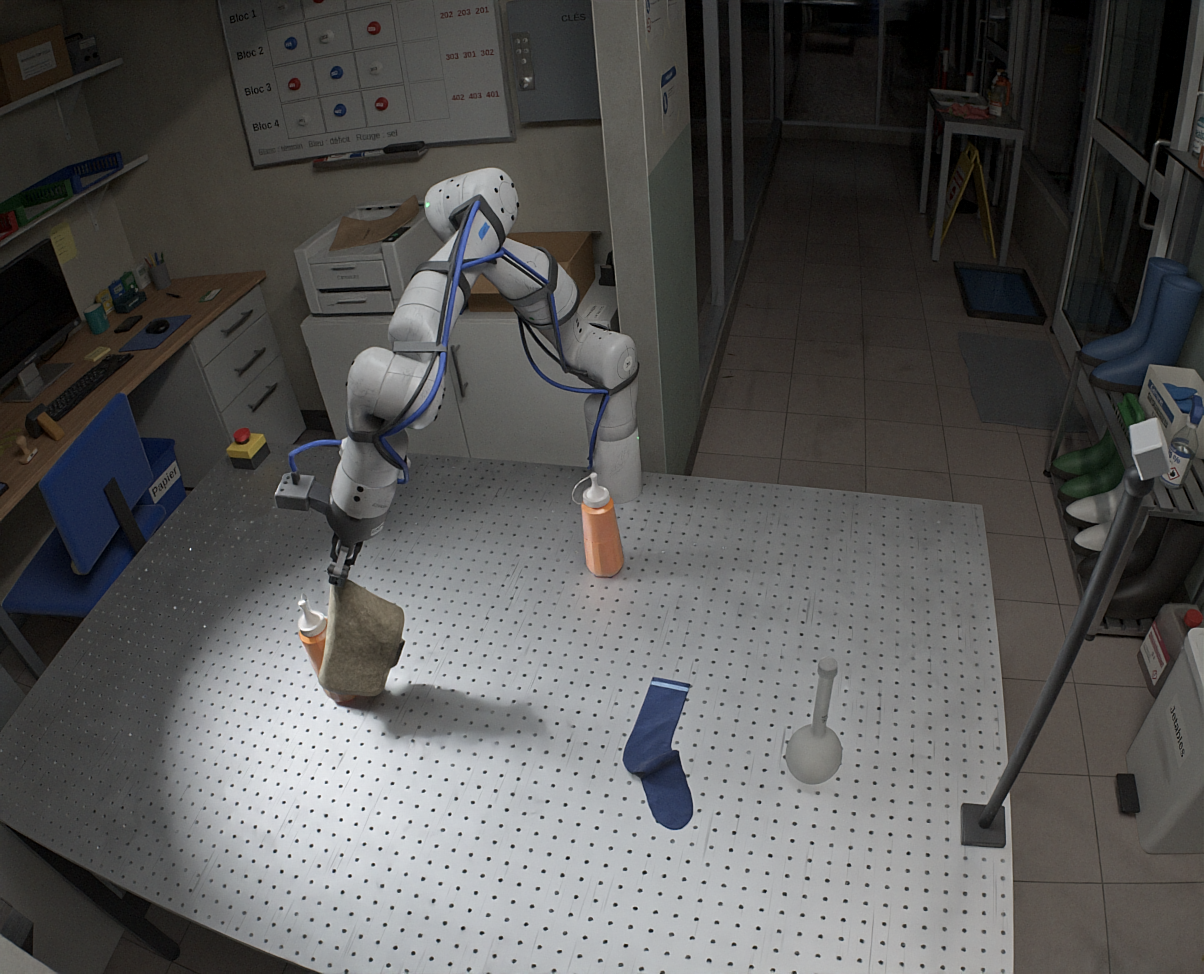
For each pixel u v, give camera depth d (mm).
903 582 1313
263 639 1284
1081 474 2526
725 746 1096
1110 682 1989
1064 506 2462
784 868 949
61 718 1148
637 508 1495
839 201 4923
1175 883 1525
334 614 1047
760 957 862
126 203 2565
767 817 1007
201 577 1411
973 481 2677
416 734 1131
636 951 876
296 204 2484
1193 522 1918
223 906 911
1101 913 1506
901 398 3089
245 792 1051
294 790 1056
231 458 1664
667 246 2046
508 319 2180
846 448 2852
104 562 1891
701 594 1320
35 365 2307
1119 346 2221
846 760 1064
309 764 1091
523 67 1986
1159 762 1588
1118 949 1434
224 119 2293
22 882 1249
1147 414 2051
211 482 1650
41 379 2173
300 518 1531
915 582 1312
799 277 3995
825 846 968
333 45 2073
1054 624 2165
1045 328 3527
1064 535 2444
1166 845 1556
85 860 945
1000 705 1110
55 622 2363
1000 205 4810
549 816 1024
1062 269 3460
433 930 900
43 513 2444
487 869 965
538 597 1334
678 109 2009
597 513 1270
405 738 1126
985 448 2818
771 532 1427
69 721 1143
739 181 3806
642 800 1039
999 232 4499
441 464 1638
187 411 2597
